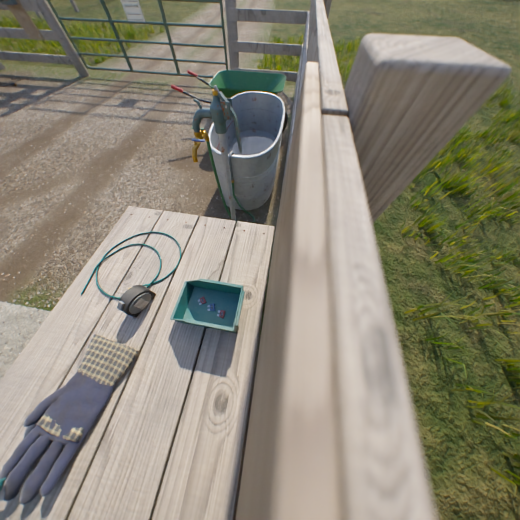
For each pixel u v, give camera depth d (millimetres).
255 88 2335
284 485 54
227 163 964
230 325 457
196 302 486
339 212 129
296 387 66
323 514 51
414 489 62
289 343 74
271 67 3933
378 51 169
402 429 70
